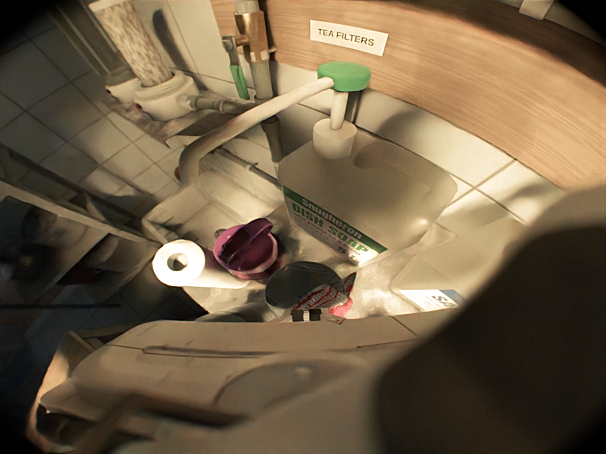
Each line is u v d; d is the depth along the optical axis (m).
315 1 0.129
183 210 1.181
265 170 0.666
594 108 0.082
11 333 0.916
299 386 0.055
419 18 0.106
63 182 0.694
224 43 0.167
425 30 0.113
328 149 0.201
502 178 0.202
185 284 0.201
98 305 0.948
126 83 0.365
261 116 0.110
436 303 0.269
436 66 0.138
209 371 0.064
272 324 0.112
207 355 0.080
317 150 0.212
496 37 0.088
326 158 0.216
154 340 0.087
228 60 0.287
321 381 0.055
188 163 0.101
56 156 0.604
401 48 0.140
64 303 1.103
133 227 1.139
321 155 0.215
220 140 0.104
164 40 0.305
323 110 0.291
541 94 0.103
